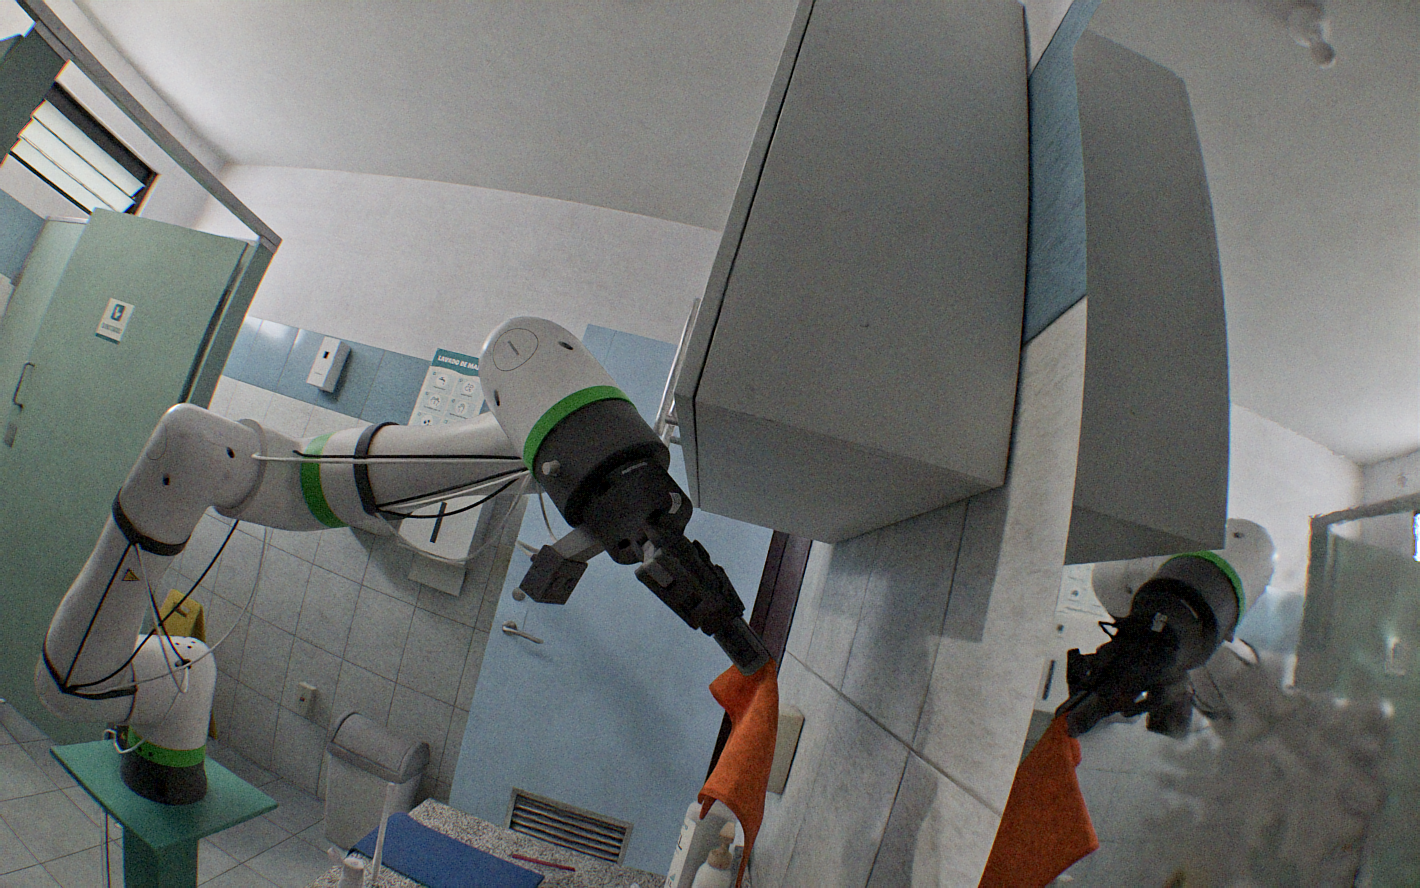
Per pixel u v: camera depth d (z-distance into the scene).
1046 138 0.420
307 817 1.710
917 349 0.409
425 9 1.441
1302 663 0.116
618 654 1.892
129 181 1.978
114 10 1.273
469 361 2.266
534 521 1.978
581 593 1.932
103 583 0.470
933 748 0.375
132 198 2.066
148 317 1.297
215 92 1.892
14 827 0.704
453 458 0.627
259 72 1.763
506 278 2.351
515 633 1.838
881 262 0.424
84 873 0.780
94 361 1.238
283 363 2.271
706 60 1.512
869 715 0.537
